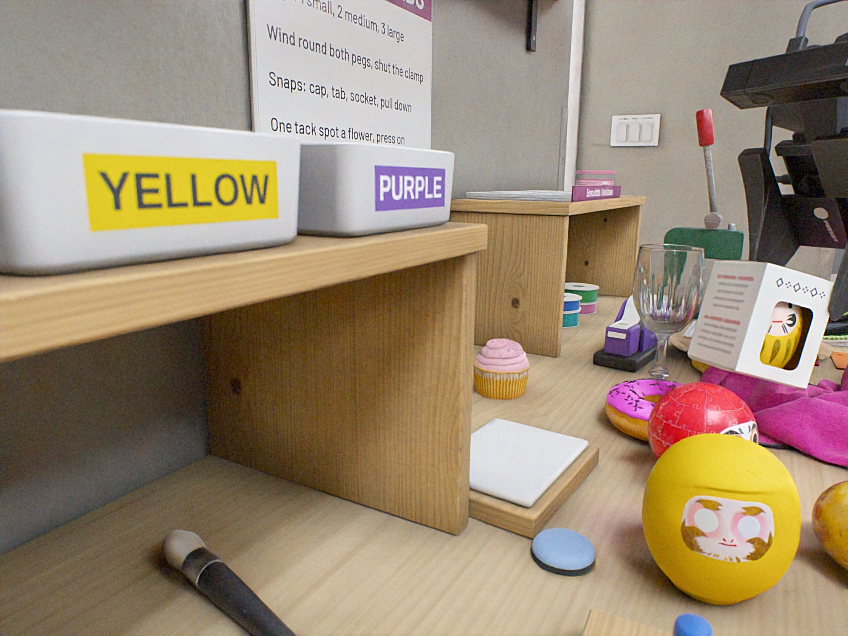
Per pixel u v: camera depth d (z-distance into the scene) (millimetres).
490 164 926
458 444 371
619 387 569
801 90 418
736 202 2155
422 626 307
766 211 477
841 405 515
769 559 297
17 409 364
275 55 506
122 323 157
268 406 449
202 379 487
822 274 2063
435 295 359
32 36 346
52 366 380
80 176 151
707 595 316
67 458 395
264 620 293
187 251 185
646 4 2179
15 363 360
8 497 365
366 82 620
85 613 312
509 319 801
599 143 2353
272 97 509
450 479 379
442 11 746
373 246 254
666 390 574
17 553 361
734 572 300
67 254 152
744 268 439
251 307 439
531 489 403
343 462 422
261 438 460
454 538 384
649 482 340
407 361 378
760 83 437
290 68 523
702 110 999
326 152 248
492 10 868
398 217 285
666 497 319
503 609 320
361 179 253
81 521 396
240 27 477
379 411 397
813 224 484
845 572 352
